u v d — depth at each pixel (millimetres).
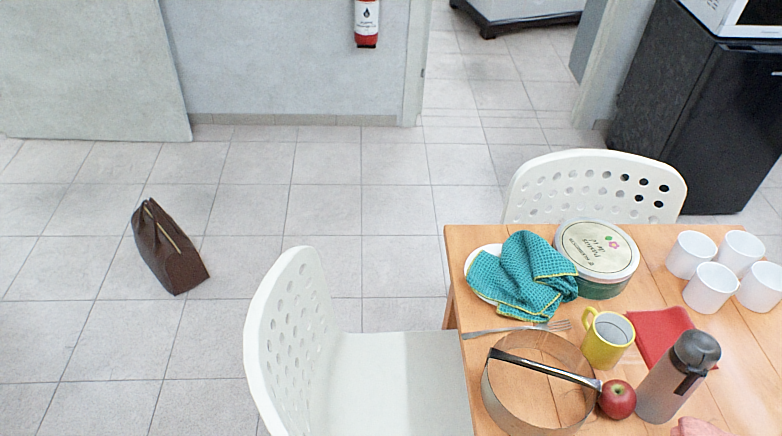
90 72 2435
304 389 1186
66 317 1958
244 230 2315
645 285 1250
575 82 3381
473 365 1077
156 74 2447
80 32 2302
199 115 2805
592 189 1469
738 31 1955
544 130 2979
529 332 1071
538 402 1027
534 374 1069
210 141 2751
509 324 1152
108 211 2354
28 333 1904
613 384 997
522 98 3207
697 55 2068
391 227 2376
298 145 2762
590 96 2849
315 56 2619
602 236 1246
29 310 1972
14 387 1760
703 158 2260
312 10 2458
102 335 1913
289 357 1116
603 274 1162
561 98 3233
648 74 2419
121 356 1858
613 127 2755
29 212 2325
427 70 3384
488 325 1147
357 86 2748
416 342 1440
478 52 3595
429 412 1309
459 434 1268
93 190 2444
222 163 2628
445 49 3600
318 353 1300
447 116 3027
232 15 2453
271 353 1020
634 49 2679
